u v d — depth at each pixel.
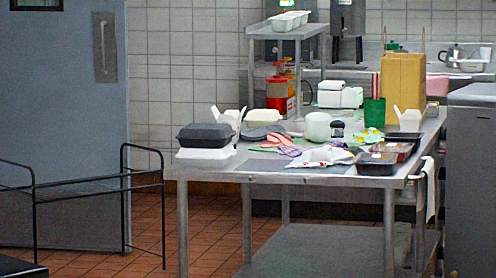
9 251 7.703
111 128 7.532
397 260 6.319
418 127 5.871
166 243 7.872
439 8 8.685
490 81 8.024
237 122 5.893
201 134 5.281
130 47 9.175
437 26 8.704
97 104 7.529
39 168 7.661
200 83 9.105
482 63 8.081
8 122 7.661
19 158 7.678
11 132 7.666
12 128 7.661
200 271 7.246
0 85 7.639
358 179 5.118
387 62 6.336
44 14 7.519
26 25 7.552
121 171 7.498
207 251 7.679
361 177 5.114
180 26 9.077
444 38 8.706
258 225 8.319
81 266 7.363
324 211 8.468
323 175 5.146
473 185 6.231
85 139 7.575
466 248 6.286
